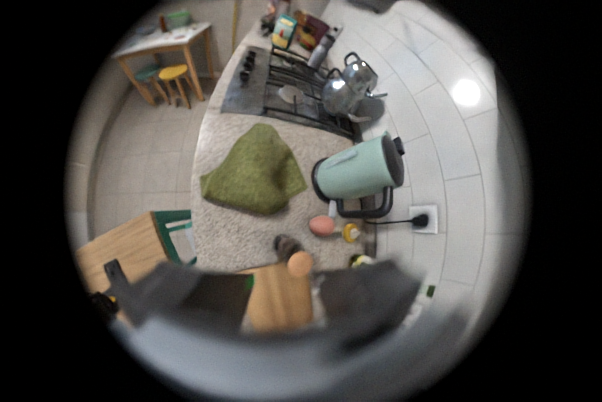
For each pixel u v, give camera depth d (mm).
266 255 256
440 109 143
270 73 321
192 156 854
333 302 51
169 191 722
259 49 322
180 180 785
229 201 217
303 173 331
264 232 263
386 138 166
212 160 229
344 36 339
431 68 113
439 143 171
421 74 148
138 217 122
